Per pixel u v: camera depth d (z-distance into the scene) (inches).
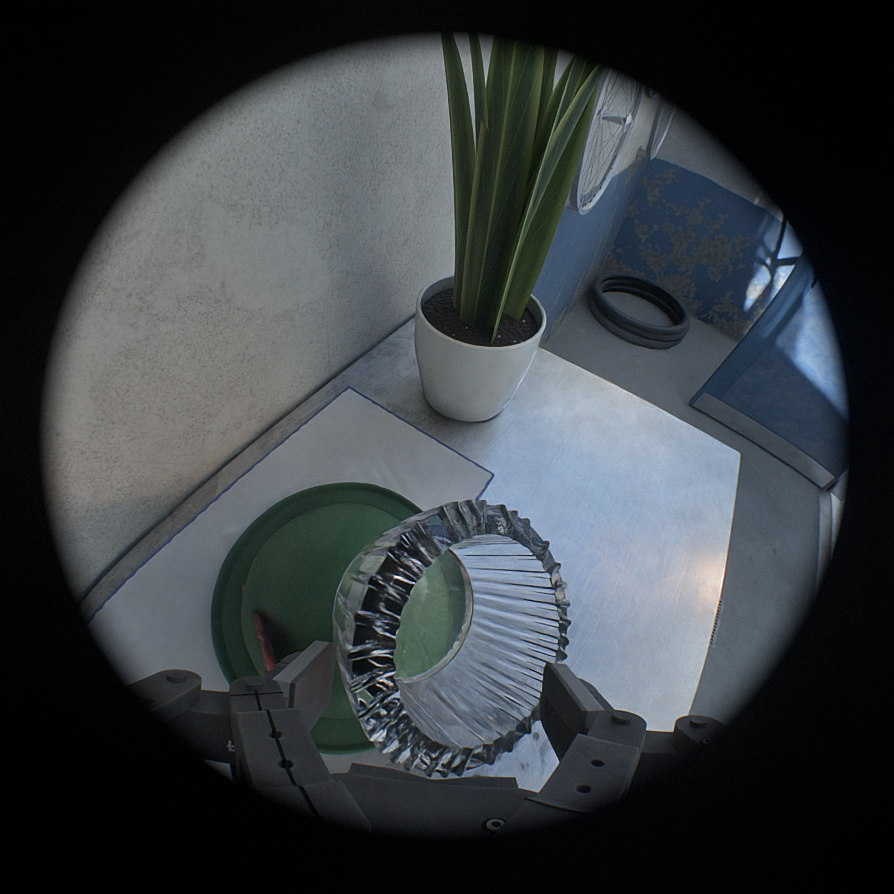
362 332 20.08
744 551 51.41
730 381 61.24
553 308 64.91
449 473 16.31
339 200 13.84
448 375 15.15
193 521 13.78
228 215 10.41
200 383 12.84
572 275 64.57
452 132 10.55
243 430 16.06
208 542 13.36
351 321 18.76
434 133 16.03
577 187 30.87
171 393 11.95
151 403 11.43
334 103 10.99
